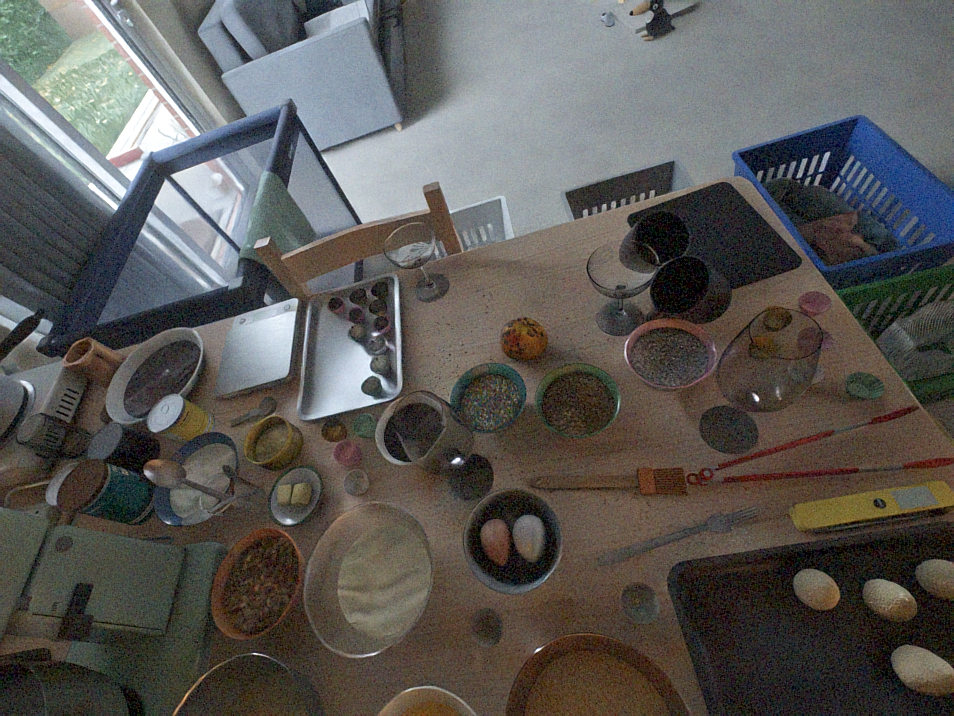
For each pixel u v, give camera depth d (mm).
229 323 989
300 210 1409
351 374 807
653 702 439
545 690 467
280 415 806
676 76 2219
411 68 3128
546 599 534
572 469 606
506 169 2216
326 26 2705
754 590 482
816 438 525
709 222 753
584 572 538
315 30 2718
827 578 434
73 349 946
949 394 1129
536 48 2770
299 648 585
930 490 471
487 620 536
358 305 890
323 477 712
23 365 1255
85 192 1485
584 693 456
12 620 475
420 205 2262
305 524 677
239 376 855
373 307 841
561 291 772
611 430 619
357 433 697
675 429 595
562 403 622
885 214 1371
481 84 2730
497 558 525
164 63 2209
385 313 859
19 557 469
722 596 487
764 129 1860
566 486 591
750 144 1838
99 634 571
